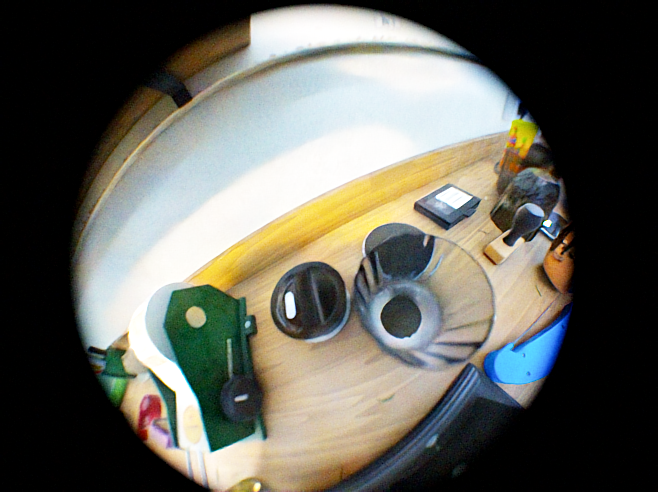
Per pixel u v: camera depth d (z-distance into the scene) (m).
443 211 0.184
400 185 0.235
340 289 0.136
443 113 0.165
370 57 0.094
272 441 0.098
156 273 0.182
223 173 0.144
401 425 0.083
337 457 0.078
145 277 0.175
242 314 0.197
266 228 0.204
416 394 0.095
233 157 0.137
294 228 0.221
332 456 0.080
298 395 0.125
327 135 0.158
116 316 0.182
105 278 0.130
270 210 0.206
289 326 0.135
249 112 0.110
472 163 0.255
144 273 0.170
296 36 0.060
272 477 0.071
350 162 0.196
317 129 0.149
